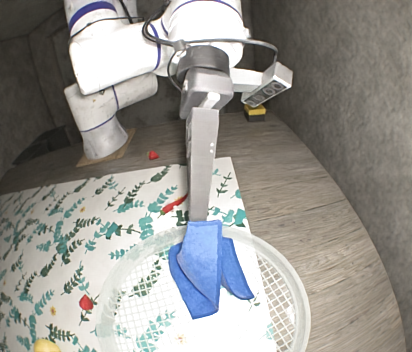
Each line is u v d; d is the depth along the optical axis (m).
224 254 0.278
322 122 0.917
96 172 0.526
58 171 0.574
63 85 1.774
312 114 1.008
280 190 0.388
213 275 0.197
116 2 0.314
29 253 0.283
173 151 0.558
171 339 0.183
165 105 2.268
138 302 0.231
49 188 0.491
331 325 0.157
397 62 0.273
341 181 0.814
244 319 0.201
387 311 0.122
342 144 0.767
